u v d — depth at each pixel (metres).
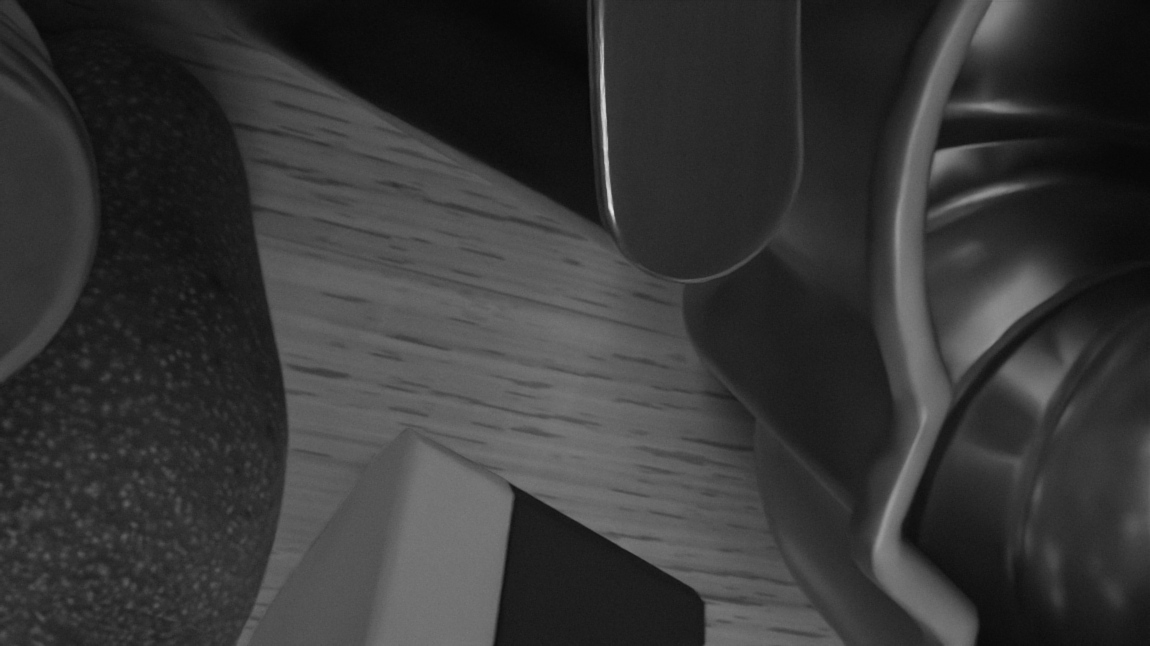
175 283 0.280
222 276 0.287
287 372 0.354
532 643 0.091
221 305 0.284
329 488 0.363
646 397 0.386
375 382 0.361
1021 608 0.412
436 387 0.367
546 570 0.095
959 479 0.417
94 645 0.266
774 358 0.322
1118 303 0.406
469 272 0.363
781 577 0.411
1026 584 0.419
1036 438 0.418
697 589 0.403
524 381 0.374
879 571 0.289
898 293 0.276
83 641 0.265
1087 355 0.413
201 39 0.331
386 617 0.087
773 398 0.320
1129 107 0.373
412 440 0.097
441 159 0.355
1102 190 0.383
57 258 0.214
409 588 0.089
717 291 0.340
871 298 0.281
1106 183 0.382
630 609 0.097
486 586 0.092
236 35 0.333
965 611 0.298
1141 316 0.412
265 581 0.363
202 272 0.284
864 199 0.287
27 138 0.209
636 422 0.387
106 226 0.279
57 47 0.301
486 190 0.360
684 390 0.389
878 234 0.276
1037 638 0.415
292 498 0.361
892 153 0.272
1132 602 0.435
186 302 0.279
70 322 0.269
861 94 0.287
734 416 0.396
